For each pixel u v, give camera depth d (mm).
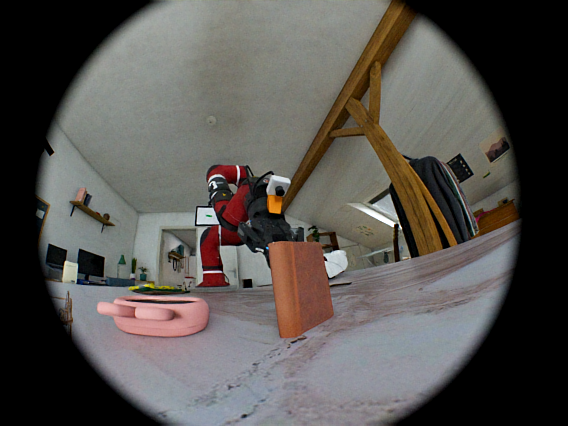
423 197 747
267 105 1366
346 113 1332
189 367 69
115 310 76
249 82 1114
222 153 1880
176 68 827
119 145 1276
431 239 619
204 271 866
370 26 625
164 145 1528
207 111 1299
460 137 985
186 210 3138
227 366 77
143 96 926
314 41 808
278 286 147
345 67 1012
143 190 2190
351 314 158
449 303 78
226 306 335
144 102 982
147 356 69
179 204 2856
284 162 2235
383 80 1000
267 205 303
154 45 585
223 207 470
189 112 1253
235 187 2652
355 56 902
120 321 98
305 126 1668
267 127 1625
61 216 827
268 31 722
